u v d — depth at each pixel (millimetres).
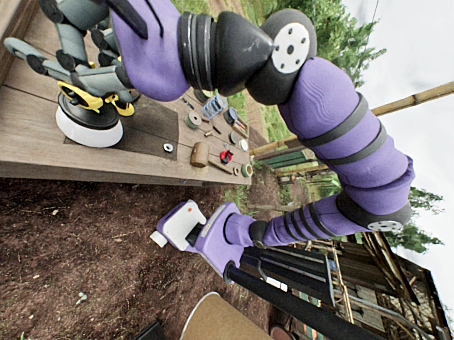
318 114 122
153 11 75
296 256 513
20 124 238
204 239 486
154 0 95
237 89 135
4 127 225
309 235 309
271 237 407
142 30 89
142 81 112
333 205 274
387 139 133
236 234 505
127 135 370
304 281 435
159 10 94
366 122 124
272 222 426
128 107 351
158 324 899
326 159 167
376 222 204
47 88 270
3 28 213
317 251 3700
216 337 928
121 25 91
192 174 533
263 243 445
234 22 90
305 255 502
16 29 235
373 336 257
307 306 333
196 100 628
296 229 330
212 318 1053
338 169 169
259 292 412
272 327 2092
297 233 333
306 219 306
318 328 300
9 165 490
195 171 549
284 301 362
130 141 375
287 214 381
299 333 1879
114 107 271
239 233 499
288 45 96
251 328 964
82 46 110
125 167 355
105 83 114
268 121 4555
